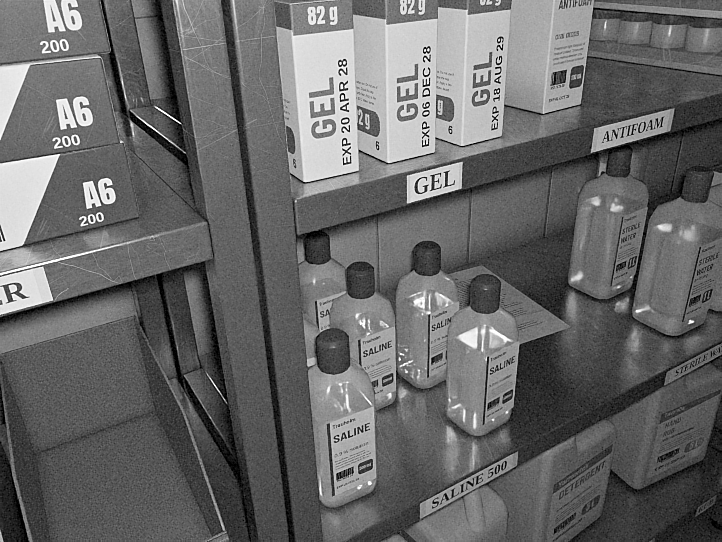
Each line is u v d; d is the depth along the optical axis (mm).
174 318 881
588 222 1025
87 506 708
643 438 1129
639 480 1170
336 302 785
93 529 680
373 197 509
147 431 811
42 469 760
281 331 512
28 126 388
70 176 415
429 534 863
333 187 492
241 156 453
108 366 786
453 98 561
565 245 1244
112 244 414
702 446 1214
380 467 748
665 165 1430
